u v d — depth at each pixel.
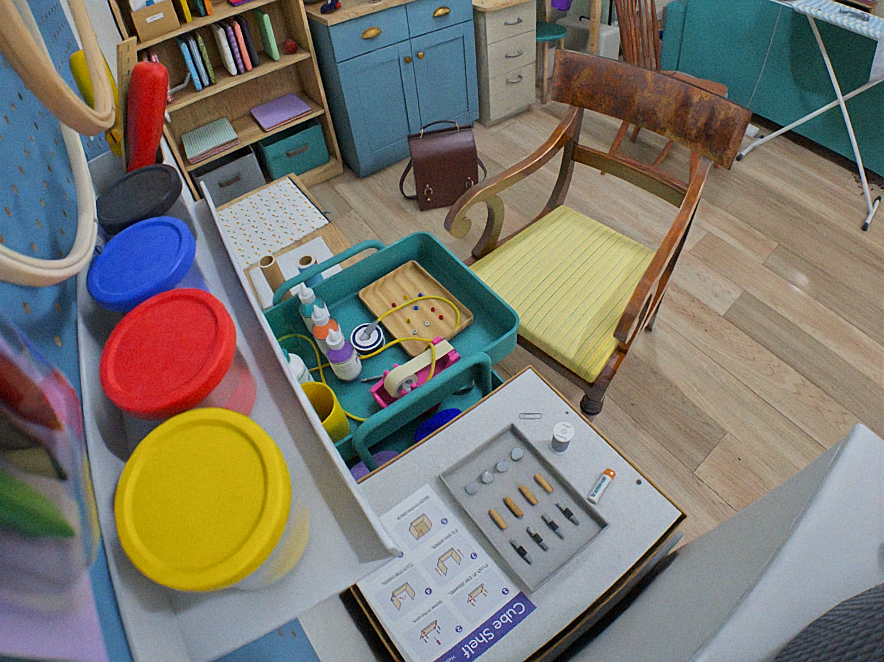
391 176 2.425
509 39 2.399
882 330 1.349
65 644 0.050
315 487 0.177
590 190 2.184
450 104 2.477
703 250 1.807
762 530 0.266
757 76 2.319
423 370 0.775
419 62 2.217
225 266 0.288
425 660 0.383
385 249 0.933
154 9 1.571
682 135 1.104
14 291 0.161
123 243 0.237
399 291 0.931
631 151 2.402
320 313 0.760
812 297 1.533
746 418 1.236
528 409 0.623
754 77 2.338
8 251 0.114
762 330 1.469
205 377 0.166
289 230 1.486
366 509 0.157
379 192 2.330
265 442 0.144
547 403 0.627
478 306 0.888
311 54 2.036
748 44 2.276
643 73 1.132
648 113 1.161
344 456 0.657
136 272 0.217
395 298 0.918
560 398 0.630
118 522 0.119
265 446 0.143
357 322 0.885
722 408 1.280
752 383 1.322
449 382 0.721
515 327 0.758
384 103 2.232
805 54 2.009
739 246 1.796
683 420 1.276
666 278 1.233
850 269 1.598
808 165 2.166
